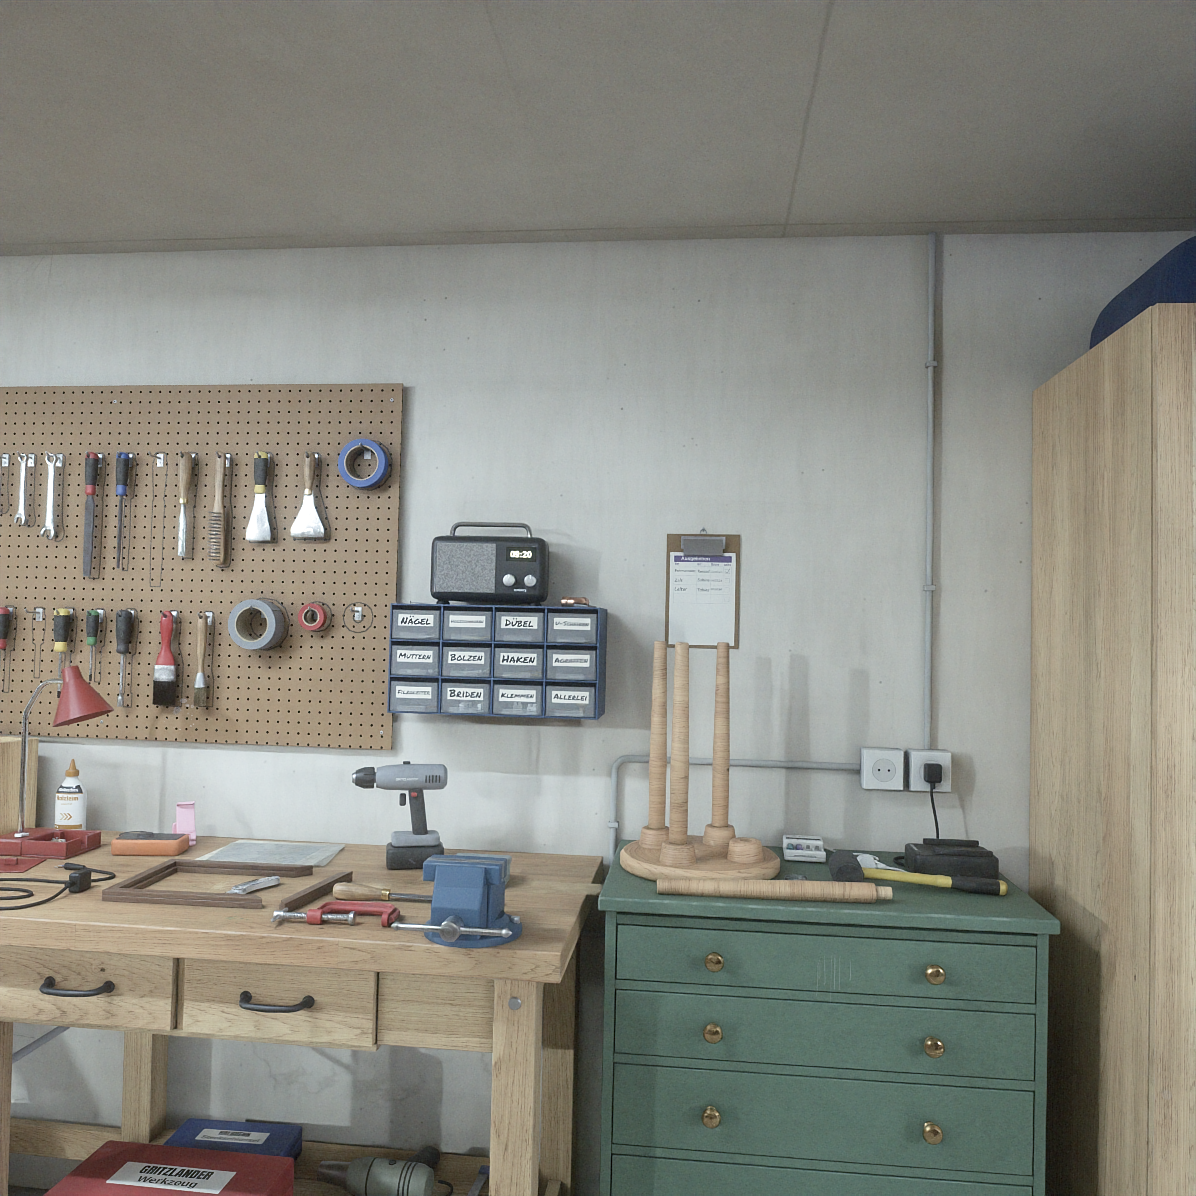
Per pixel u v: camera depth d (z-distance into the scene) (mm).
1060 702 1890
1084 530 1787
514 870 1988
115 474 2293
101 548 2289
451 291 2244
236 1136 2059
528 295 2224
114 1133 2165
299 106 1657
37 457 2317
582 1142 2135
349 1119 2195
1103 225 2055
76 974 1618
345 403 2237
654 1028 1664
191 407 2278
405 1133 2179
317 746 2212
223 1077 2231
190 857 2027
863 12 1370
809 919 1623
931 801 2020
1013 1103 1595
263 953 1541
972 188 1902
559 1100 2036
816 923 1653
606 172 1875
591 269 2210
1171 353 1507
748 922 1656
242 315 2299
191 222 2152
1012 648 2077
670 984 1666
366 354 2261
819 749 2113
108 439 2298
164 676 2222
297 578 2233
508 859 1885
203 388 2277
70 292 2350
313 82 1581
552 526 2197
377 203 2036
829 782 2108
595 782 2163
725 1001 1653
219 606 2251
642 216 2072
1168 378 1506
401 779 1982
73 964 1619
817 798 2109
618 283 2202
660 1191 1652
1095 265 2089
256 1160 1847
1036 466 2053
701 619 2147
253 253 2302
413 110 1663
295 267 2289
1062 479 1902
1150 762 1506
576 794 2167
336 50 1491
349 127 1724
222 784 2259
